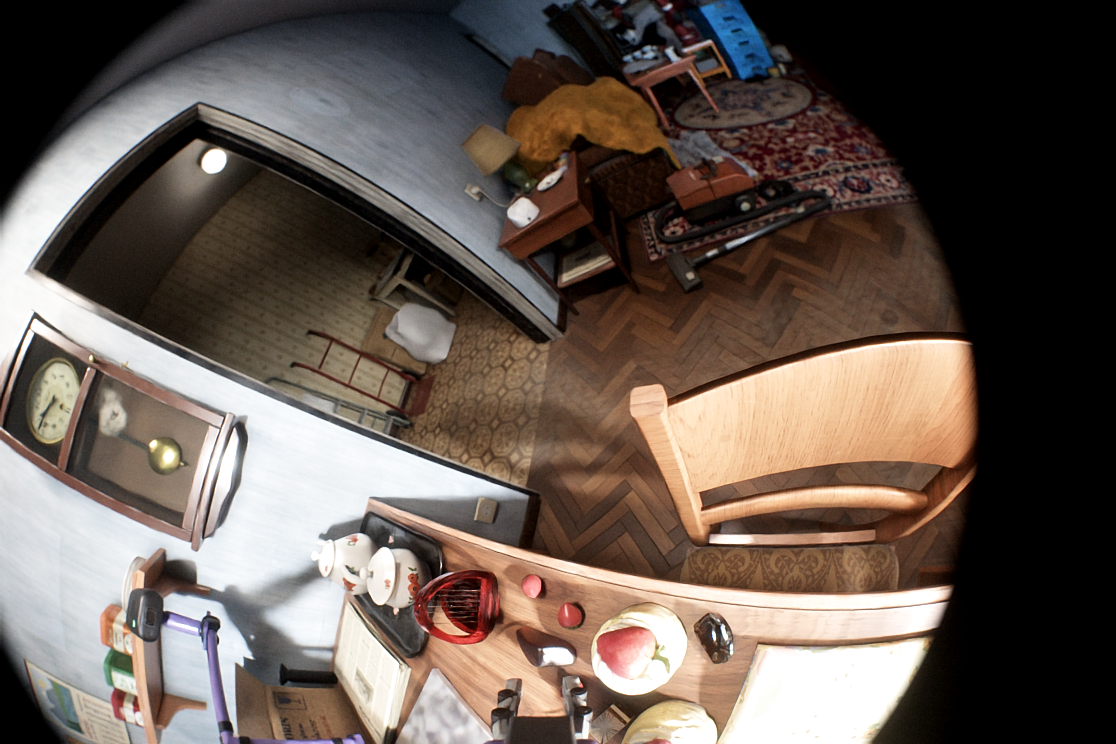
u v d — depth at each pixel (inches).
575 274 49.11
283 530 24.52
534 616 10.94
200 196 49.03
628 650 5.69
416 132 38.08
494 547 14.32
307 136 25.64
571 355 54.37
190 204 46.95
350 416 96.07
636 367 42.11
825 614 2.96
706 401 6.11
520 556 12.90
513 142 36.24
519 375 64.56
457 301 107.68
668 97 48.36
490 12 52.09
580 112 32.49
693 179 30.18
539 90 48.27
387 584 14.64
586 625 9.09
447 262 45.73
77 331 10.83
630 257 49.37
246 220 71.23
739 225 29.63
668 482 9.22
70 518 9.79
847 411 3.64
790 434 5.48
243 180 66.04
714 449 7.33
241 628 19.76
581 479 43.52
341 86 27.75
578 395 49.86
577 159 37.67
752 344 27.09
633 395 7.62
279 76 20.08
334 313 93.92
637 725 4.92
